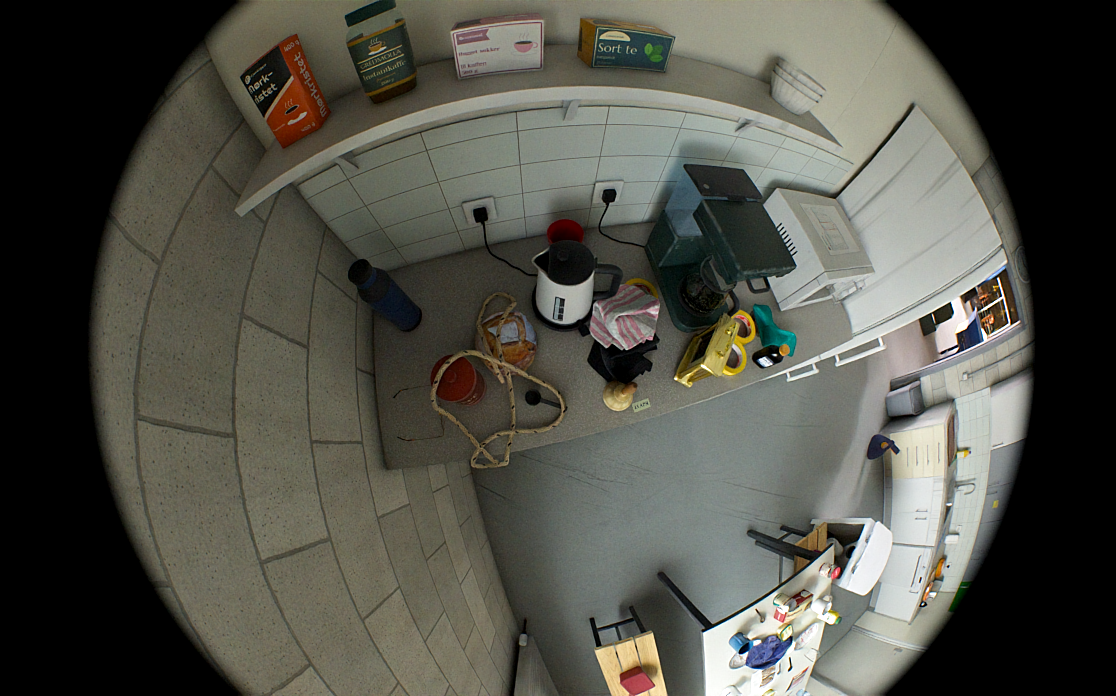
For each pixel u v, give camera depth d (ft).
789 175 2.369
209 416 0.610
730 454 5.241
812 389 5.711
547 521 4.793
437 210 2.217
